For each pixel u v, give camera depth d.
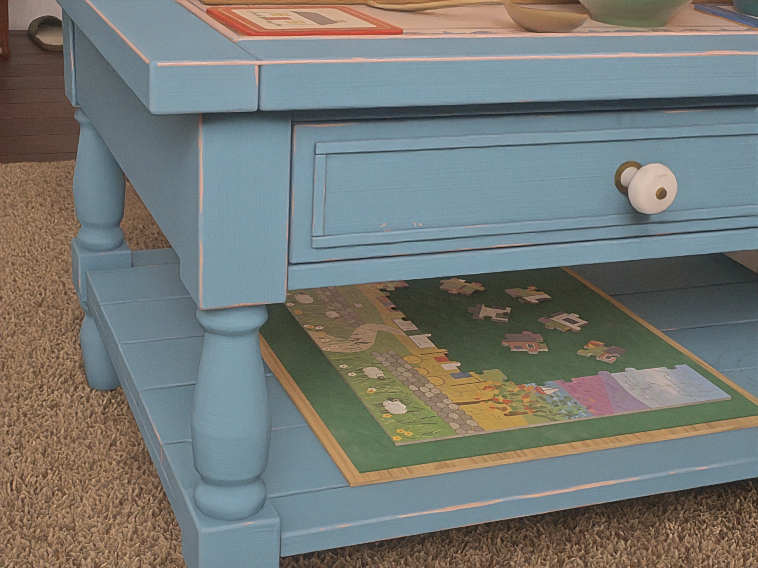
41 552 0.971
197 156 0.660
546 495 0.838
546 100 0.697
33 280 1.522
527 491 0.836
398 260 0.728
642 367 1.027
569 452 0.887
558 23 0.758
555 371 1.010
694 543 1.033
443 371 0.993
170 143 0.744
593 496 0.854
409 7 0.819
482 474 0.854
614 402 0.956
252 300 0.698
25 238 1.650
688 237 0.801
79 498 1.056
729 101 0.774
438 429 0.898
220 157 0.661
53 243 1.649
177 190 0.736
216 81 0.623
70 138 2.205
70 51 1.108
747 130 0.784
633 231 0.783
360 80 0.651
